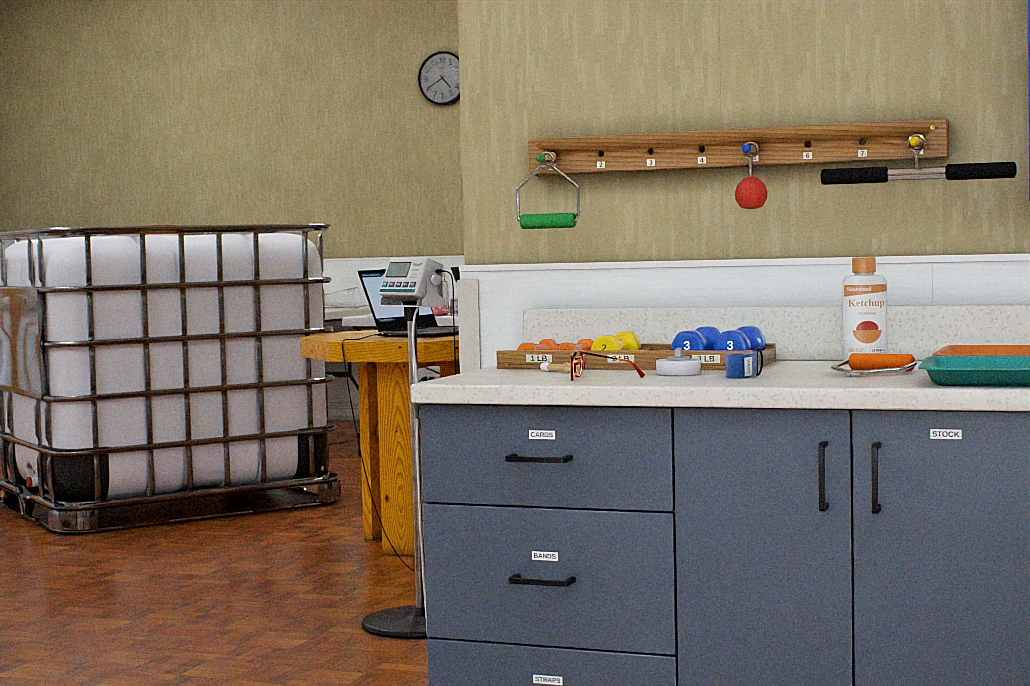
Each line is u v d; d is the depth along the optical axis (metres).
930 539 2.281
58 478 5.936
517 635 2.533
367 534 5.635
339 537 5.711
